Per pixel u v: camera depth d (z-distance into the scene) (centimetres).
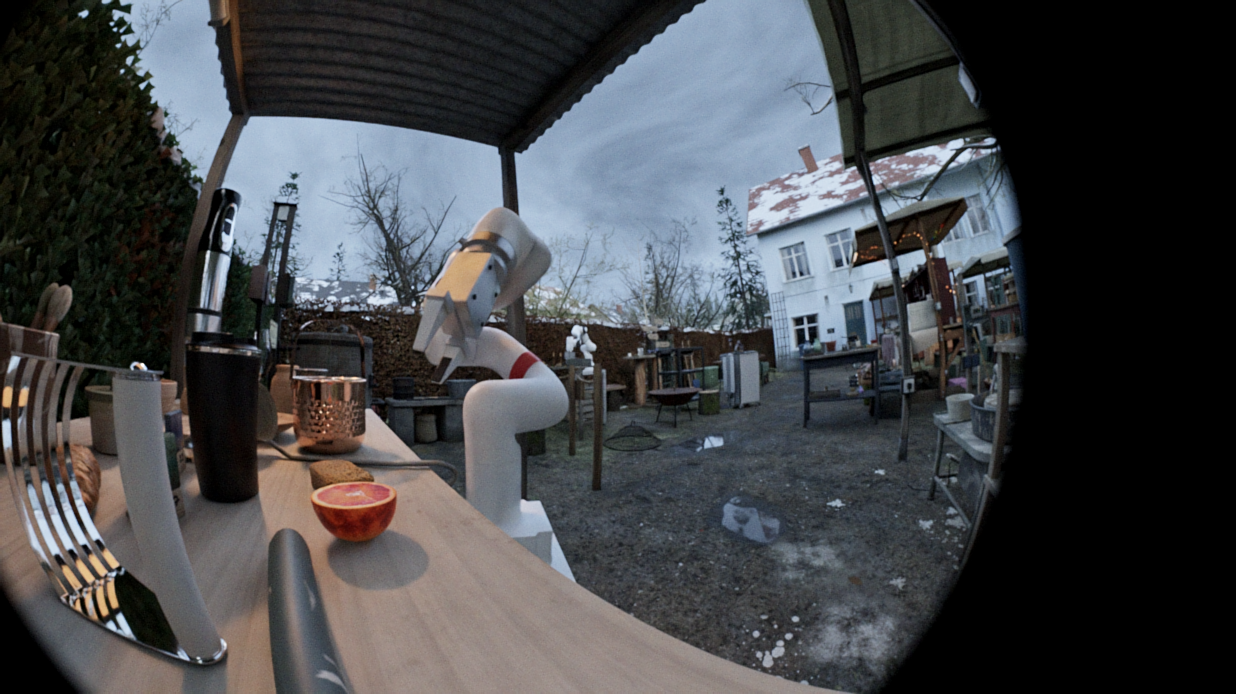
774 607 40.1
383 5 67.3
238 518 18.5
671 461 215.4
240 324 185.5
